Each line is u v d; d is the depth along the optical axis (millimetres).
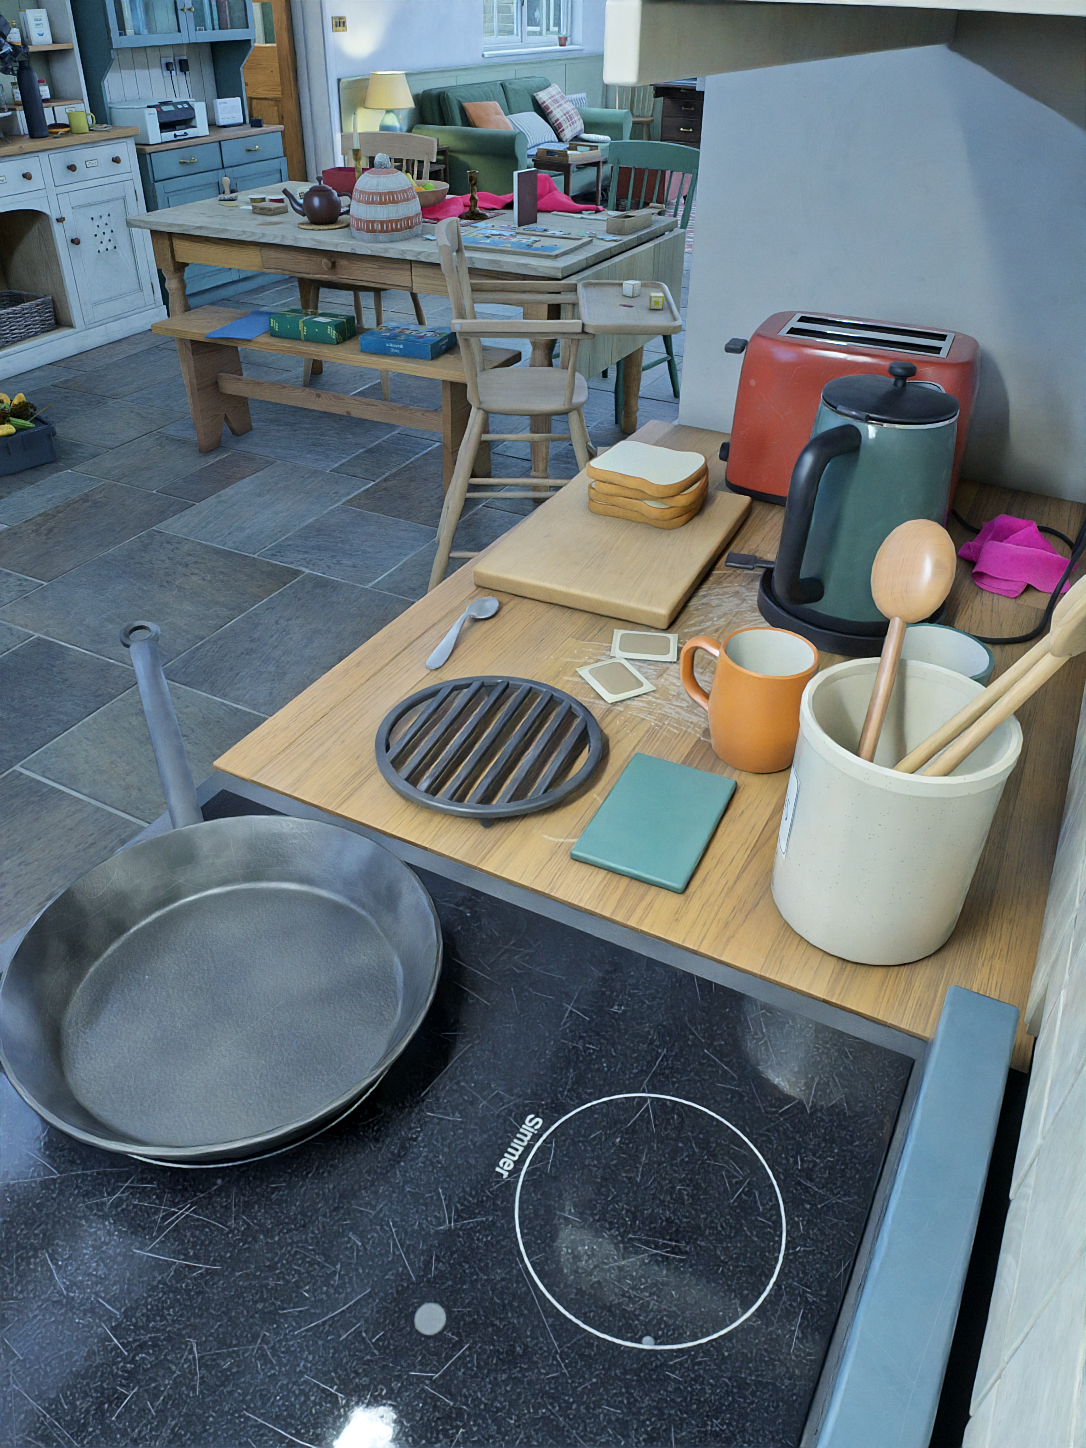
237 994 628
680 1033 613
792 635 814
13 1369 455
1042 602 1051
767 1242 509
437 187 3604
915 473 881
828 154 1190
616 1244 508
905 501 892
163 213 3598
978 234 1161
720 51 533
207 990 630
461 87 7191
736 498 1196
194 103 5033
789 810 658
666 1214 521
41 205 4400
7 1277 489
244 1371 457
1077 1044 431
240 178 5394
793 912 675
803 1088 582
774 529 1181
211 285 5430
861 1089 581
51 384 4429
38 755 2310
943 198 1158
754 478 1221
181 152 5017
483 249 3065
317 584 2963
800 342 1128
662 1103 574
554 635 988
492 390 2650
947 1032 553
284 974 641
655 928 687
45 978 608
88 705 2470
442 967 652
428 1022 618
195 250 3546
